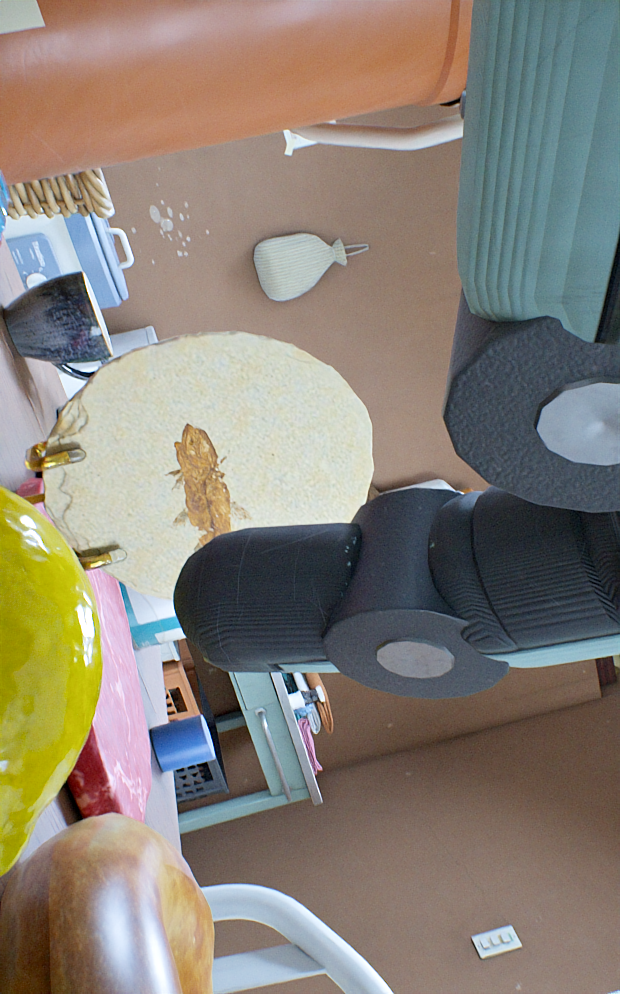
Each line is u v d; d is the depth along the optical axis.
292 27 0.292
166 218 2.832
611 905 2.877
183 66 0.294
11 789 0.161
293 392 0.291
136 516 0.295
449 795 3.446
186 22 0.284
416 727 3.705
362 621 0.124
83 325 0.600
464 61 0.319
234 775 3.633
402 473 3.286
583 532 0.113
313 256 2.888
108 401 0.275
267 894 0.750
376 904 3.046
